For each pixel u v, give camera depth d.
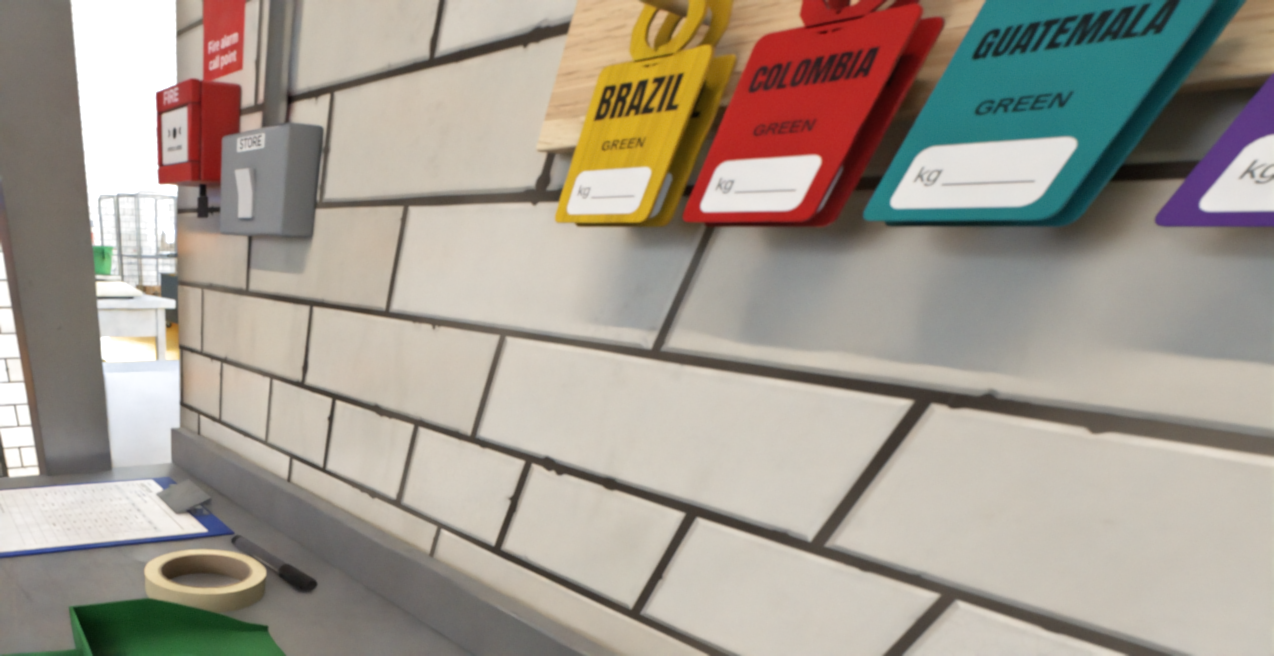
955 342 0.278
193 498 0.807
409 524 0.611
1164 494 0.244
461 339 0.499
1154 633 0.255
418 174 0.489
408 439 0.579
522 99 0.406
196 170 0.665
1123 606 0.260
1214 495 0.235
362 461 0.644
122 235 9.829
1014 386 0.268
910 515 0.307
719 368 0.357
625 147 0.315
